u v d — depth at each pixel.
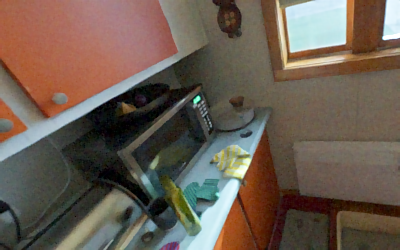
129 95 0.992
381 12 0.928
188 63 1.305
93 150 0.694
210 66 1.267
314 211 1.492
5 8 0.433
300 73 1.101
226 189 0.802
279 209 1.430
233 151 0.951
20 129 0.450
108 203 0.687
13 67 0.442
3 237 0.654
